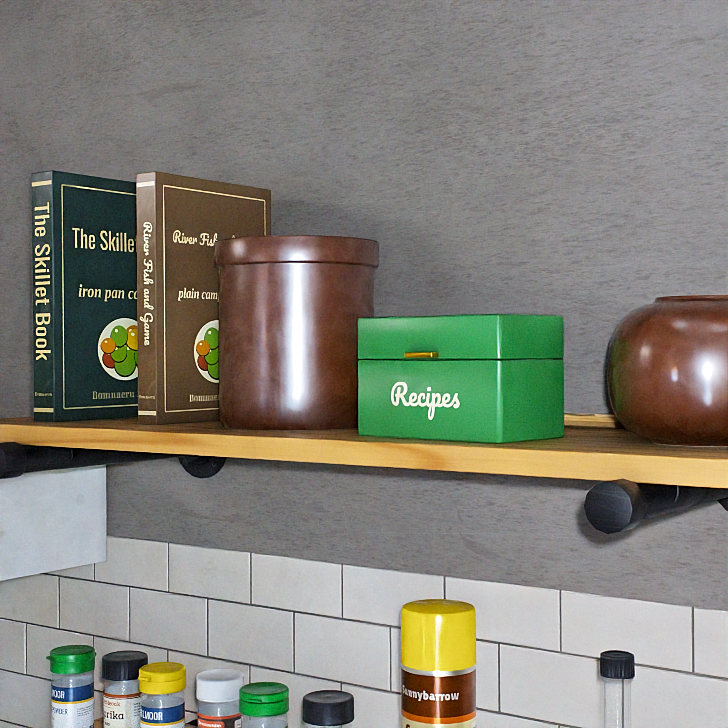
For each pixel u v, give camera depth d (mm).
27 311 1583
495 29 1178
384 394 1002
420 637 1048
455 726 1046
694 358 861
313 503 1314
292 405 1086
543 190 1150
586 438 979
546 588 1152
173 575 1433
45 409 1251
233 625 1380
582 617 1129
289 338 1085
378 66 1258
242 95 1365
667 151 1079
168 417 1194
